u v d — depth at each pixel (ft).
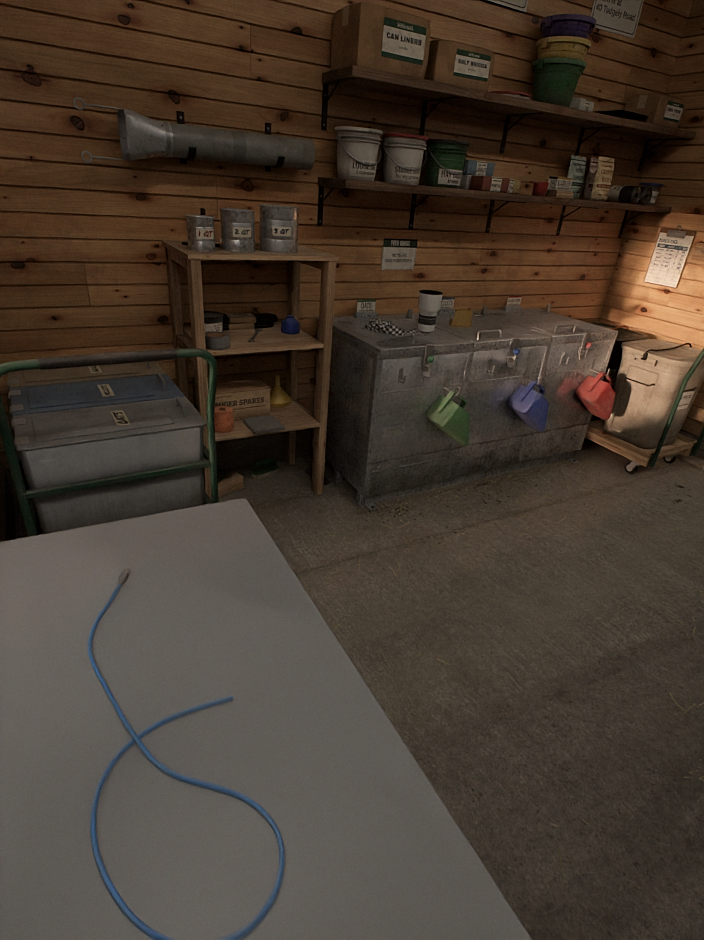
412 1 7.564
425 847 1.885
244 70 6.996
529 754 5.128
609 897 4.115
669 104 9.641
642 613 7.033
